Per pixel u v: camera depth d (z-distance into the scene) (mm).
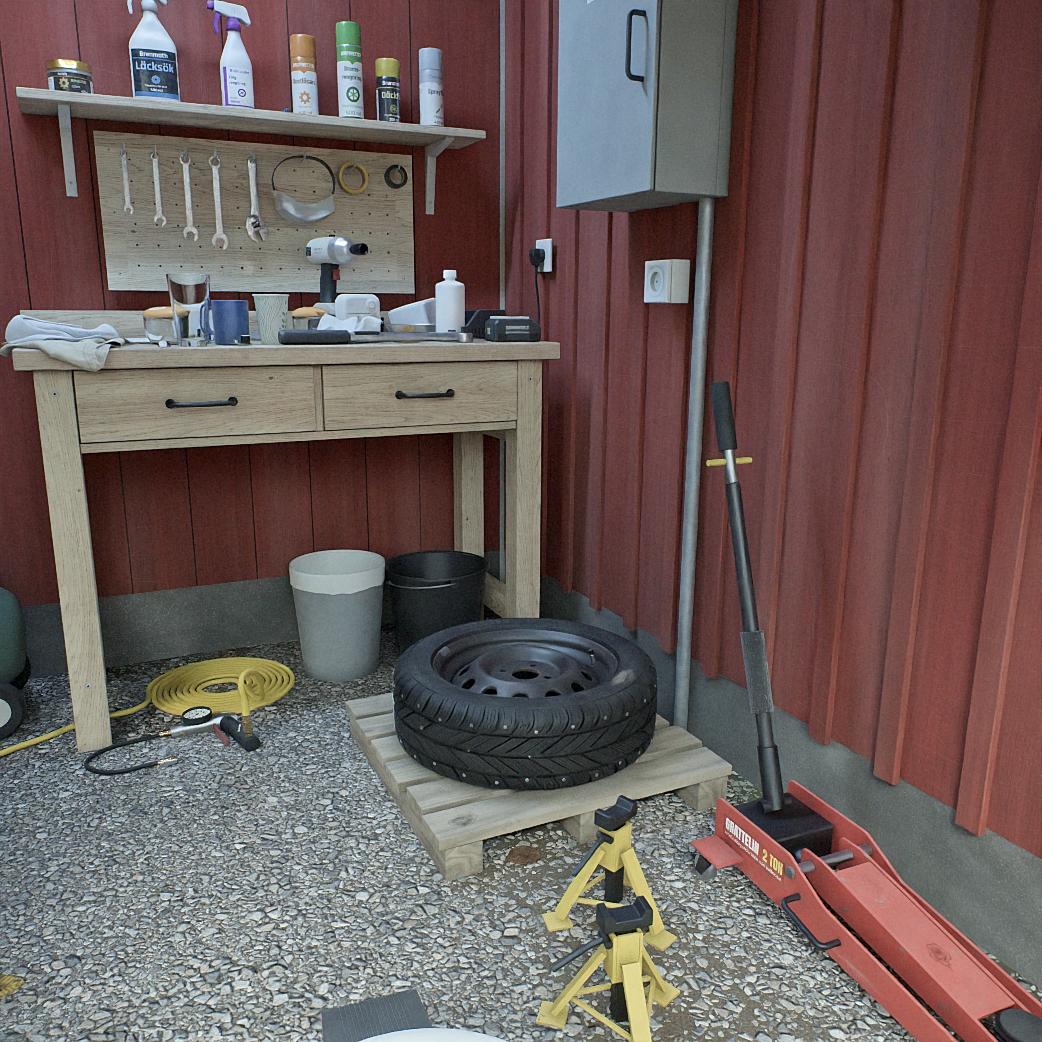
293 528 2636
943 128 1330
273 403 2035
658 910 1510
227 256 2377
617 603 2336
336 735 2113
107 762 1982
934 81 1352
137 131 2252
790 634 1755
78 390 1861
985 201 1296
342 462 2657
